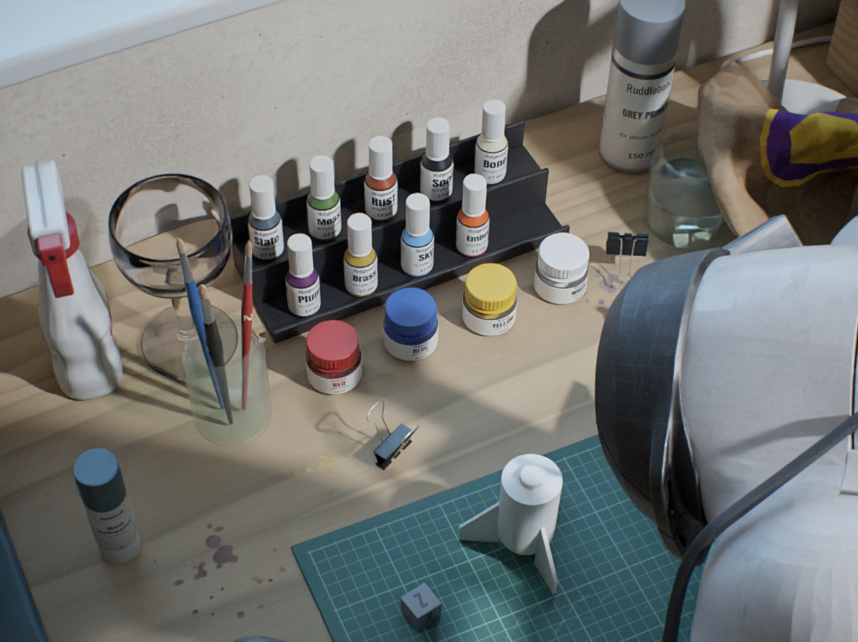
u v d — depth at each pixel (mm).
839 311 518
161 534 1080
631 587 1053
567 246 1196
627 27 1185
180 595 1049
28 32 1028
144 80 1128
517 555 1069
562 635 1030
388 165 1179
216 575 1060
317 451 1126
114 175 1186
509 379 1169
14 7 1045
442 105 1297
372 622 1035
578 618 1038
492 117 1194
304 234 1214
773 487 495
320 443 1130
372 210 1213
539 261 1198
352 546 1072
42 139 1125
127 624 1034
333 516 1091
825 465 507
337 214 1191
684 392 537
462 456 1124
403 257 1214
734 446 524
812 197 1254
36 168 1021
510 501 1005
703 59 1409
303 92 1212
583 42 1317
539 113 1362
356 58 1210
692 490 533
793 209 1240
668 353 542
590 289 1225
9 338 1189
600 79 1365
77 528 1082
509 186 1240
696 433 532
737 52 1407
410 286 1211
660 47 1190
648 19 1170
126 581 1056
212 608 1043
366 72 1227
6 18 1038
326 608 1041
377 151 1164
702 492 532
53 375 1167
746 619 469
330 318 1195
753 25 1405
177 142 1191
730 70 1235
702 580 500
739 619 471
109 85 1116
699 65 1394
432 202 1237
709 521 535
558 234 1204
